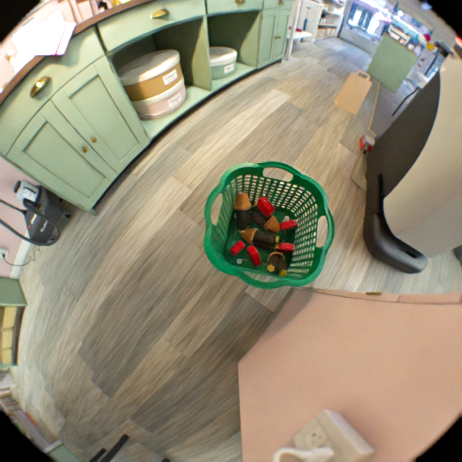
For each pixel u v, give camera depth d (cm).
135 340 71.9
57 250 84.4
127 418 53.3
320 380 24.3
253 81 127.2
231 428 56.1
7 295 51.3
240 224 79.1
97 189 79.6
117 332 72.5
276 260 70.8
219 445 50.4
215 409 60.9
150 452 42.0
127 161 88.0
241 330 74.9
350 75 87.8
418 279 77.7
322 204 60.7
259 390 37.9
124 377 64.3
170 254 85.1
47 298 74.1
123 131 73.1
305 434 11.9
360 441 5.7
